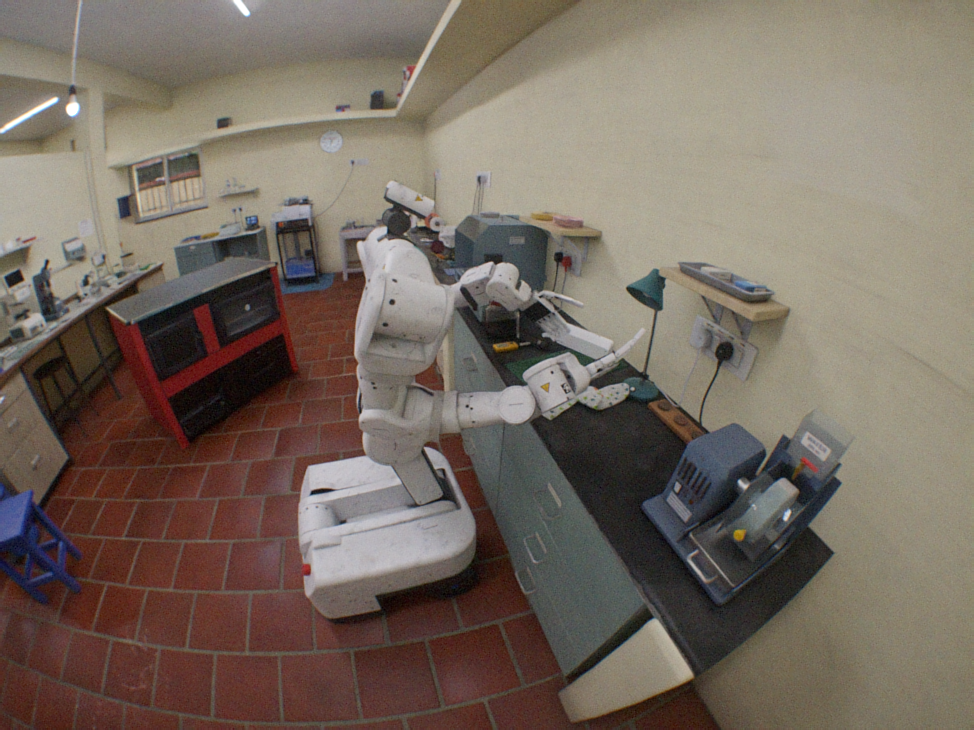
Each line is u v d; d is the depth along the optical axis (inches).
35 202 49.35
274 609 38.77
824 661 13.86
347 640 36.69
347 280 177.32
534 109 56.62
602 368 29.65
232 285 72.20
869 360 15.41
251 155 148.05
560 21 41.75
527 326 53.22
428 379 97.02
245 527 50.90
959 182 6.85
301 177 162.49
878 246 13.71
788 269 21.39
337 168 166.27
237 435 72.00
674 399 36.35
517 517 43.14
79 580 29.93
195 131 130.58
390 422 27.16
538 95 54.14
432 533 39.48
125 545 40.11
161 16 51.99
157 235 147.01
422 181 182.84
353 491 44.35
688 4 21.29
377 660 34.67
